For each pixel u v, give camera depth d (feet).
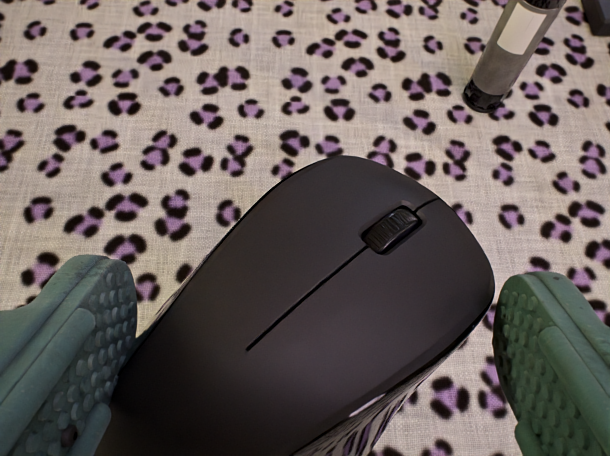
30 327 0.270
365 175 0.417
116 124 0.801
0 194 0.736
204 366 0.320
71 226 0.721
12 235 0.710
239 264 0.350
